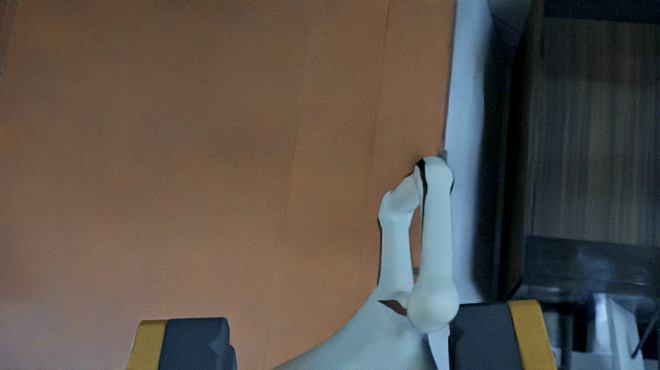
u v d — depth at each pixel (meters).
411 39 1.126
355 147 1.013
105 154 0.744
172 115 0.805
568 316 2.448
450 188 0.131
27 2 0.700
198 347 0.135
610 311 2.183
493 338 0.132
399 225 0.152
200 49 0.840
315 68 0.971
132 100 0.771
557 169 2.281
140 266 0.760
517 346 0.130
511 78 3.029
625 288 2.143
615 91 2.332
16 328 0.666
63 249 0.704
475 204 2.498
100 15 0.754
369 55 1.051
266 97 0.905
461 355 0.130
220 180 0.843
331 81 0.990
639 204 2.234
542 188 2.269
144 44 0.788
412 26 1.130
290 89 0.935
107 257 0.735
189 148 0.817
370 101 1.044
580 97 2.335
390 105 1.075
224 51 0.865
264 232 0.883
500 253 2.835
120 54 0.766
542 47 2.384
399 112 1.089
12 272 0.667
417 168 0.135
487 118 2.671
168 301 0.780
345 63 1.014
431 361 0.141
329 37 0.995
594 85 2.342
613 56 2.362
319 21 0.984
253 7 0.903
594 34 2.387
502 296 2.639
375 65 1.059
